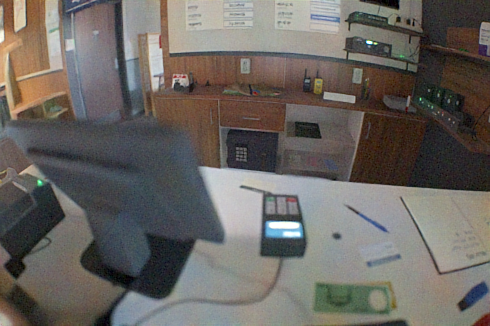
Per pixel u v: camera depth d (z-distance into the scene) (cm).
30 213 36.6
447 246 36.2
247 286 36.0
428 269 33.3
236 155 180.6
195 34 177.0
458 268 30.6
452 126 84.2
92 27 260.6
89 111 291.9
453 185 99.4
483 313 19.1
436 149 122.3
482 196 48.6
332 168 175.1
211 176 66.7
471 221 40.6
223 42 176.2
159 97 169.5
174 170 21.4
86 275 34.6
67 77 220.5
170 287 33.1
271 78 182.2
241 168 186.4
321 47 161.9
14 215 32.4
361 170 162.0
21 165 165.7
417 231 43.2
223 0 158.0
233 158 183.8
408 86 156.3
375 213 50.6
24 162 169.5
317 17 150.3
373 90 166.5
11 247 30.4
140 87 394.1
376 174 160.5
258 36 168.5
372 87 165.7
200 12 166.3
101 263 35.6
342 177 186.0
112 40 309.8
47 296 28.0
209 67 188.3
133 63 360.7
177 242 42.1
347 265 38.4
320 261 40.0
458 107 88.7
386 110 139.5
